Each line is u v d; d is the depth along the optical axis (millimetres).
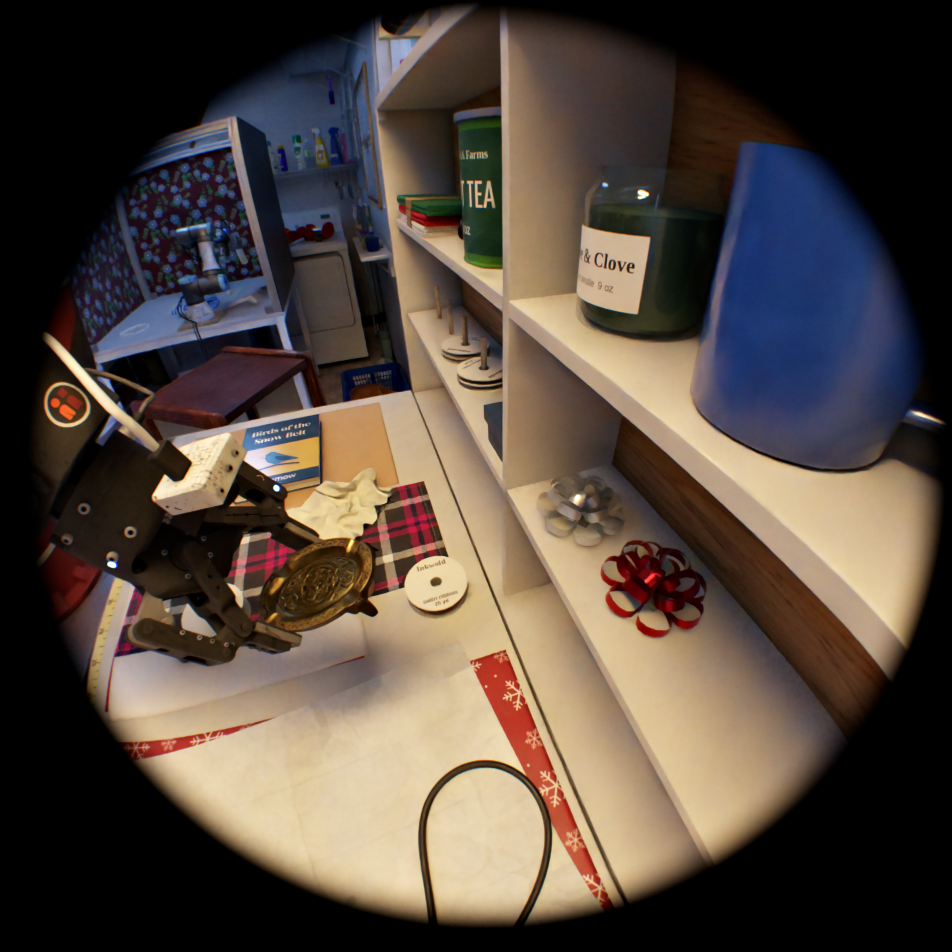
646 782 340
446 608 477
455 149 663
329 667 439
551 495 350
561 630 470
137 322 1956
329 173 3074
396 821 322
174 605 496
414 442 781
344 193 2840
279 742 373
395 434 804
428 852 302
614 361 197
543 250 266
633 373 186
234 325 1826
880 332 94
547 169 236
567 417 362
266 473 681
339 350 3159
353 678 429
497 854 301
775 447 129
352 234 3417
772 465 131
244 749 365
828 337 102
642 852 294
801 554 106
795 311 106
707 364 145
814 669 226
